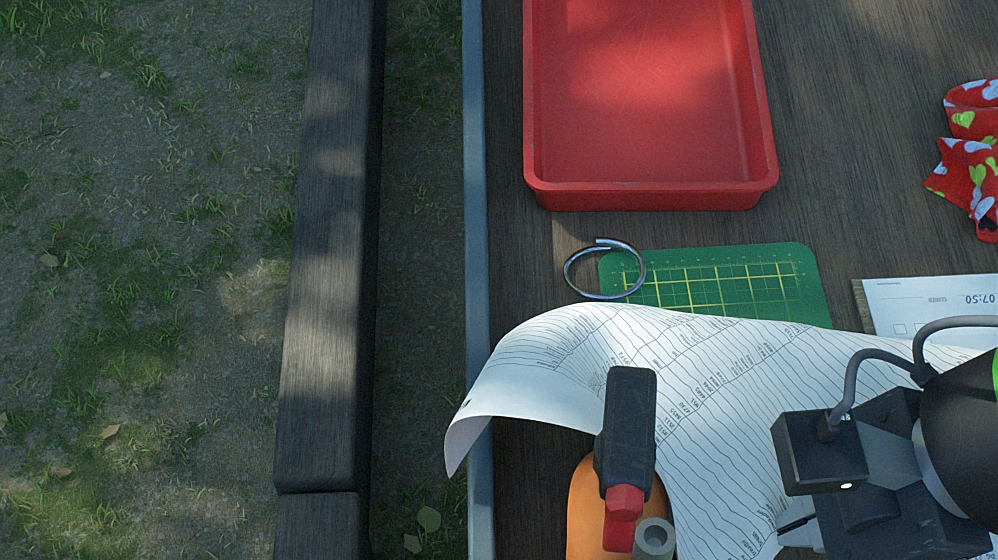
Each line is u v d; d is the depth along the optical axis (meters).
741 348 0.926
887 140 1.127
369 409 1.907
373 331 2.012
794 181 1.100
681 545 0.837
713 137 1.128
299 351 1.785
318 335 1.801
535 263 1.050
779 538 0.831
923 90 1.164
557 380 0.816
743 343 0.930
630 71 1.180
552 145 1.125
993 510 0.692
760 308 1.016
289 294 1.849
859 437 0.692
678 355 0.900
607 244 1.044
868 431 0.705
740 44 1.164
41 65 2.433
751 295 1.024
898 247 1.055
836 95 1.162
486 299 0.943
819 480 0.678
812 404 0.918
